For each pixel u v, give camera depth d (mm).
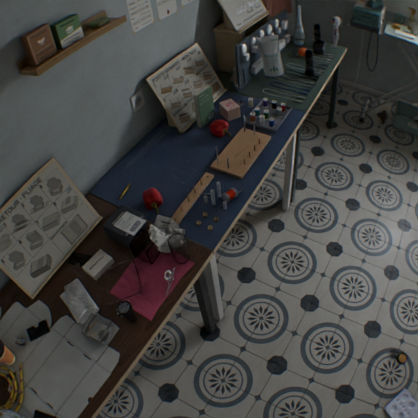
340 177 2454
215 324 1876
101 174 1608
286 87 1915
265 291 1968
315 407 1501
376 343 1661
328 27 2863
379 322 1735
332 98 2585
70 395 965
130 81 1532
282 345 1749
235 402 1581
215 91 1881
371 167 2486
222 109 1748
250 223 2285
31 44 943
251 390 1613
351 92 3161
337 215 2243
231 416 1535
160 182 1523
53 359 1050
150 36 1512
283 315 1859
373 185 2371
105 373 1012
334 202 2314
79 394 967
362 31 2686
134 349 1063
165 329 1886
